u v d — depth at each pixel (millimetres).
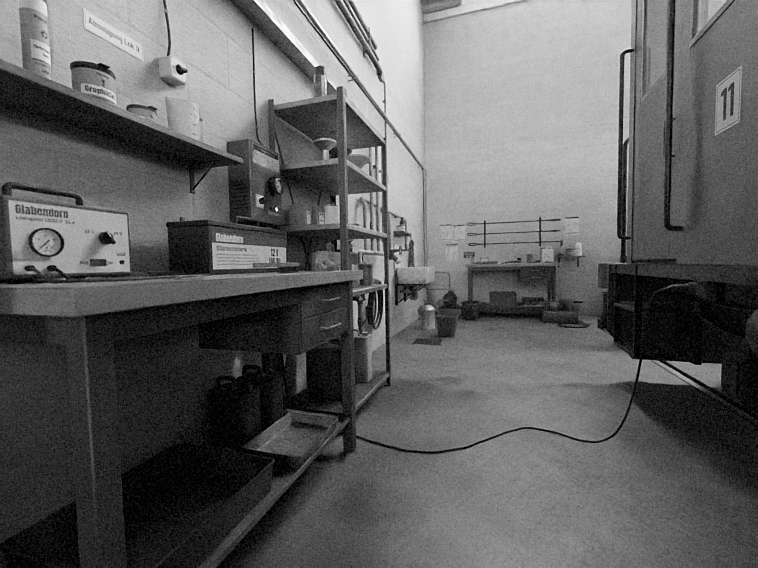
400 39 4952
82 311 566
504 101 6267
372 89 3801
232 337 1374
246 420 1449
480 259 6540
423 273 4478
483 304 6107
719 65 1446
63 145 1068
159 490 1191
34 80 833
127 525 1031
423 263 6551
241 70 1823
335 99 1902
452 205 6639
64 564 899
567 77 5950
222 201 1694
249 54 1884
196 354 1545
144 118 1097
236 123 1787
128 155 1258
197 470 1280
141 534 995
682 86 1729
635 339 2248
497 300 6004
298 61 2272
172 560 809
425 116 6700
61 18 1063
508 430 1940
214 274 1300
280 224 1922
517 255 6342
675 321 2665
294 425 1657
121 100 1235
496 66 6275
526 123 6179
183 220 1339
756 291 1716
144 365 1314
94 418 621
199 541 884
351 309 1745
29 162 990
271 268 1628
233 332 1372
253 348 1348
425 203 6384
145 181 1319
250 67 1891
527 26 6090
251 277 962
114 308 614
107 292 603
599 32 5776
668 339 2690
